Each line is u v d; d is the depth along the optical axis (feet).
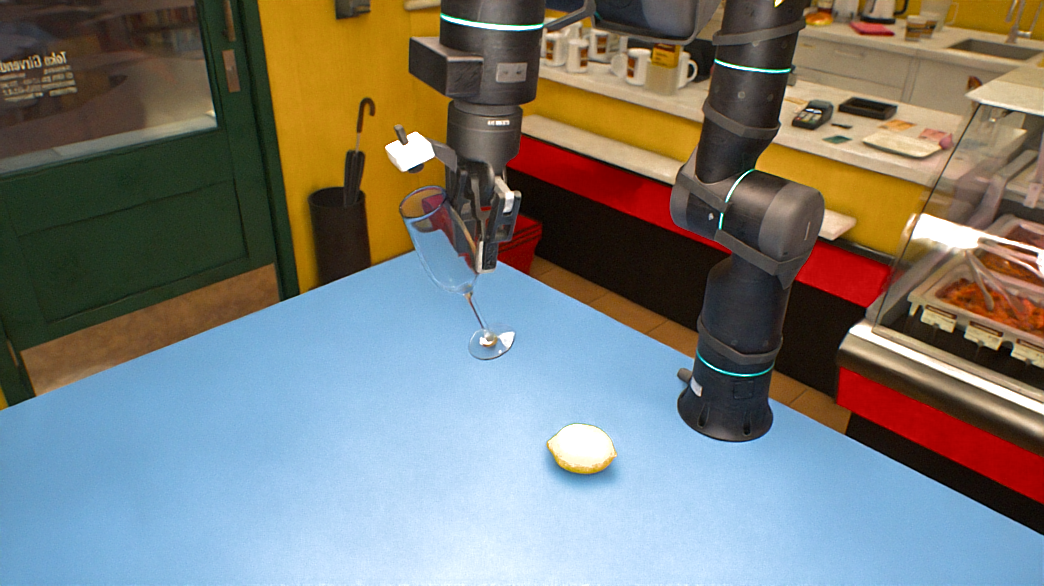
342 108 9.933
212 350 4.765
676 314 10.470
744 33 3.380
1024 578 3.396
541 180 11.467
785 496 3.794
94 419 4.186
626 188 10.259
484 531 3.565
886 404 6.484
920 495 3.819
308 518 3.611
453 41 2.339
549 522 3.619
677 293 10.330
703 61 10.050
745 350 3.903
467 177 2.603
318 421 4.209
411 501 3.716
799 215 3.484
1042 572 3.426
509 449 4.047
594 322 5.130
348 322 5.070
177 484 3.782
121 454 3.956
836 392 6.840
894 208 7.831
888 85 12.569
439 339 4.920
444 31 2.364
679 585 3.327
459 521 3.614
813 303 8.913
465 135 2.482
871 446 7.395
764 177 3.646
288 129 9.505
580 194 10.906
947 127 8.595
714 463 3.986
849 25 13.264
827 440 4.158
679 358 4.791
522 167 11.578
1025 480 5.912
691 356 9.850
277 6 8.836
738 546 3.518
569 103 10.492
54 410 4.244
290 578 3.318
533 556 3.446
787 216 3.475
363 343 4.864
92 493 3.720
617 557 3.451
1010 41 12.360
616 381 4.574
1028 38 12.748
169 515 3.610
